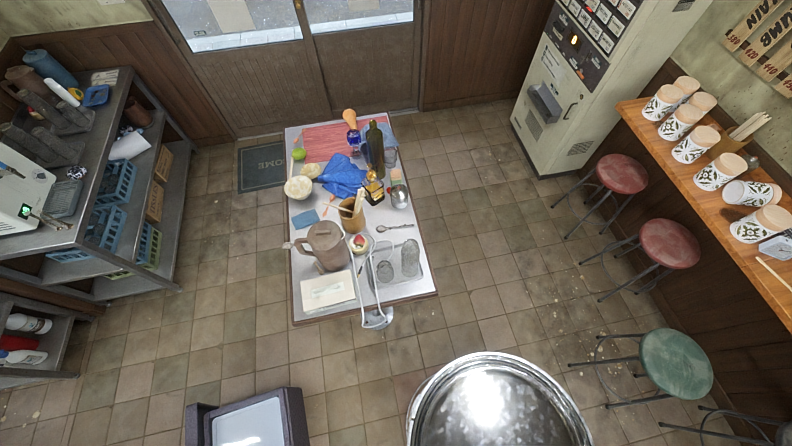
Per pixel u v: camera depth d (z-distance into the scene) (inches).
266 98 98.63
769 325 58.01
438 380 41.29
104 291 77.62
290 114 105.81
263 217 94.10
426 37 91.71
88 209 59.54
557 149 86.53
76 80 75.14
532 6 90.39
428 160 104.54
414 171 102.34
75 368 74.26
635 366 74.12
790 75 48.20
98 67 79.84
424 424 38.72
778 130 51.68
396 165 57.52
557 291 82.92
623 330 78.07
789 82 48.44
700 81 61.61
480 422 38.79
